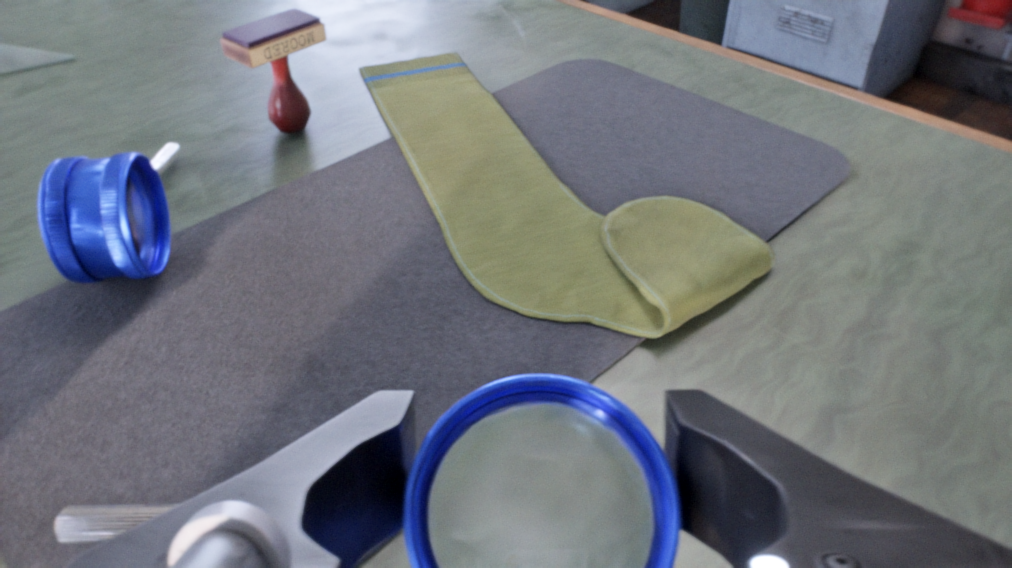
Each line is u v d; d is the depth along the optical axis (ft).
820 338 1.110
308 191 1.420
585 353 1.084
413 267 1.241
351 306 1.169
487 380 1.047
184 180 1.470
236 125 1.638
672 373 1.062
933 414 0.998
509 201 1.371
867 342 1.102
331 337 1.117
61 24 2.109
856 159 1.493
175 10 2.177
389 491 0.546
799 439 0.970
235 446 0.966
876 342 1.102
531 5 2.161
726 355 1.087
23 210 1.399
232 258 1.266
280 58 1.503
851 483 0.439
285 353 1.093
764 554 0.372
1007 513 0.882
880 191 1.405
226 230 1.328
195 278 1.227
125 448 0.966
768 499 0.452
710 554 0.849
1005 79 7.538
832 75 7.361
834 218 1.341
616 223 1.303
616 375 1.060
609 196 1.392
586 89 1.730
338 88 1.769
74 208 1.097
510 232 1.298
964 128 1.586
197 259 1.266
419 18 2.098
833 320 1.139
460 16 2.104
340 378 1.054
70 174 1.118
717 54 1.885
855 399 1.020
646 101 1.680
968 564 0.358
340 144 1.568
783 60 7.658
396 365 1.072
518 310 1.149
